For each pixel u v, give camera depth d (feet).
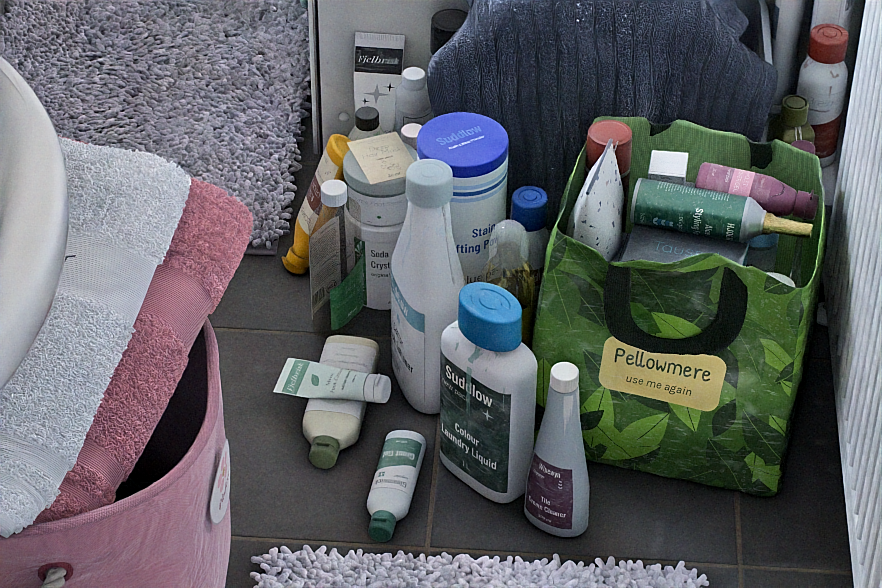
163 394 6.008
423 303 7.660
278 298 8.516
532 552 7.494
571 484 7.375
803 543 7.531
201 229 6.123
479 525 7.588
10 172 4.696
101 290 5.845
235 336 8.343
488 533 7.559
